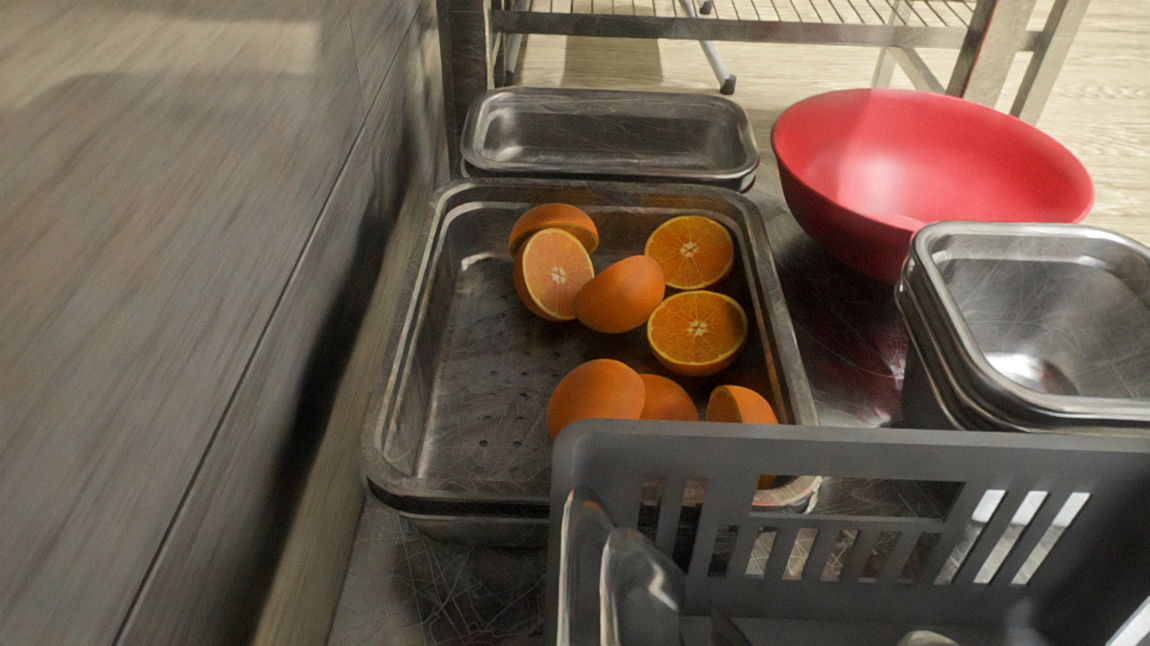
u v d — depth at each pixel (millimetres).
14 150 255
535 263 600
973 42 784
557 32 894
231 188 415
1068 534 417
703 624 458
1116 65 1617
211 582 408
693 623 458
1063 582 445
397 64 779
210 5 384
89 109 293
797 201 673
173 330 361
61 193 279
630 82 1487
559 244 619
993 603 456
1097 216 1184
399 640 449
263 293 463
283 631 516
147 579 348
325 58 558
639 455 380
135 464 333
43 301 272
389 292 776
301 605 550
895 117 793
